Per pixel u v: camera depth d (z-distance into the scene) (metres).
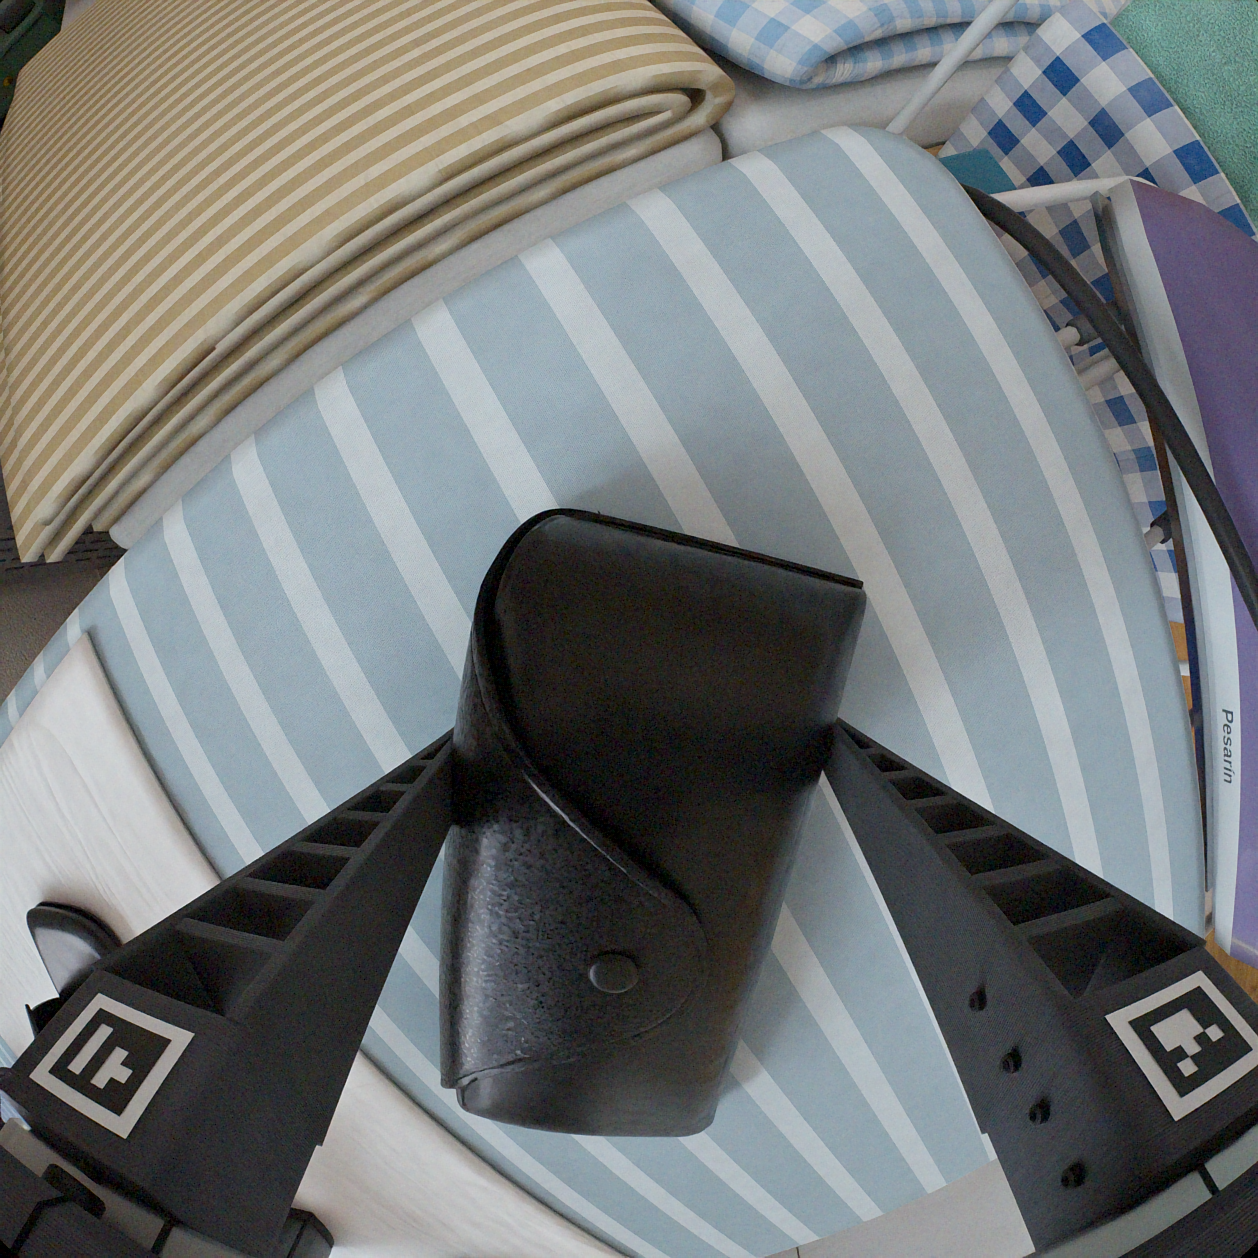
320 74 0.356
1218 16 0.096
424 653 0.141
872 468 0.135
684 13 0.390
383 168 0.366
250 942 0.055
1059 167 0.298
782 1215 0.163
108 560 0.914
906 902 0.080
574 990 0.110
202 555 0.140
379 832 0.084
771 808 0.113
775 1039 0.151
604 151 0.439
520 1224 0.163
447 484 0.137
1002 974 0.051
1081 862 0.145
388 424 0.136
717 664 0.111
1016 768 0.142
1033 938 0.052
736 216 0.129
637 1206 0.162
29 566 0.686
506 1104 0.123
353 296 0.470
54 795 0.148
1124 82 0.185
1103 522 0.135
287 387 0.518
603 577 0.114
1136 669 0.138
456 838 0.115
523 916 0.110
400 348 0.134
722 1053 0.123
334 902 0.066
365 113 0.360
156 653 0.143
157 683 0.144
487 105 0.360
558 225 0.502
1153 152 0.206
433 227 0.434
